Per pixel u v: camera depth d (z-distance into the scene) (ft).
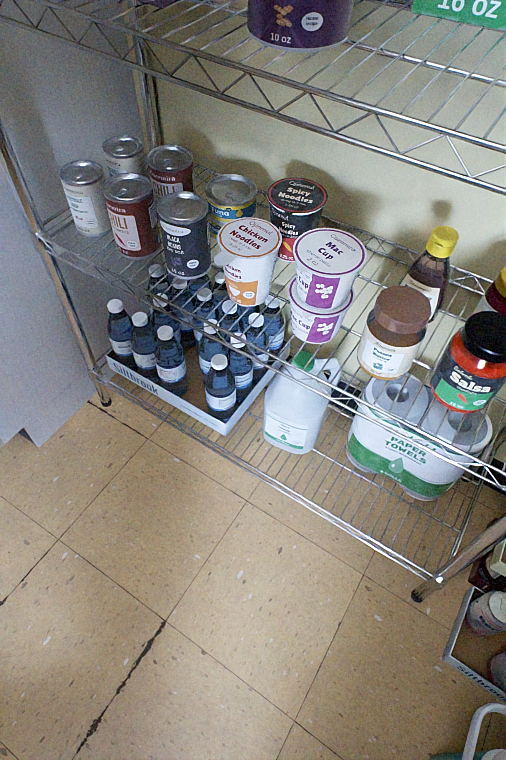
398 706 3.071
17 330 3.271
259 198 3.257
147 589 3.424
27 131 2.696
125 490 3.848
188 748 2.920
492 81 1.399
